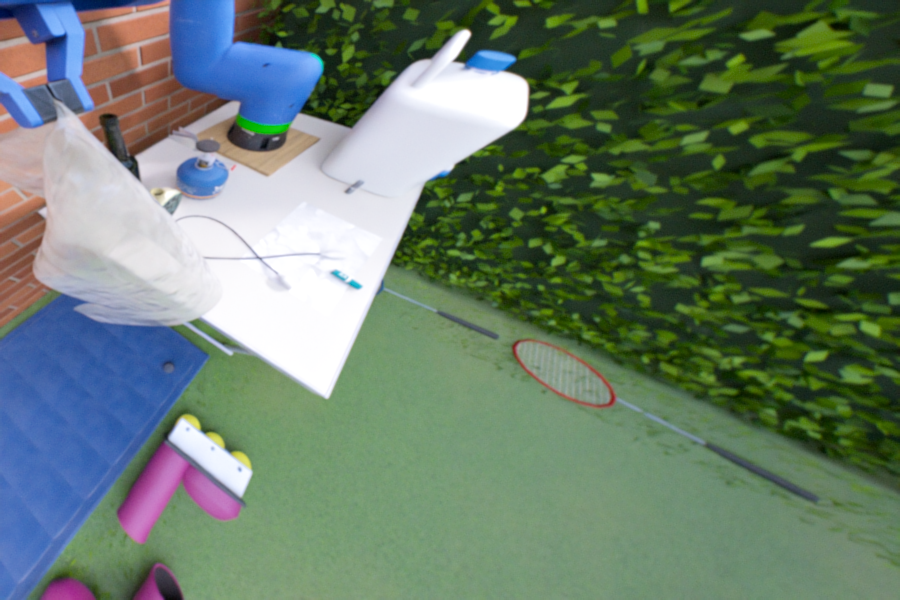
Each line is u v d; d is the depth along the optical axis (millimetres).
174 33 484
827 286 573
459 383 885
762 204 537
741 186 534
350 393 860
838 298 578
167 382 847
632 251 687
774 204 528
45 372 857
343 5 623
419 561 637
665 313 790
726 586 623
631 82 510
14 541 627
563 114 592
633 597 610
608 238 724
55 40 105
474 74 421
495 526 677
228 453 740
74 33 100
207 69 533
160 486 650
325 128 763
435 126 420
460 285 1098
